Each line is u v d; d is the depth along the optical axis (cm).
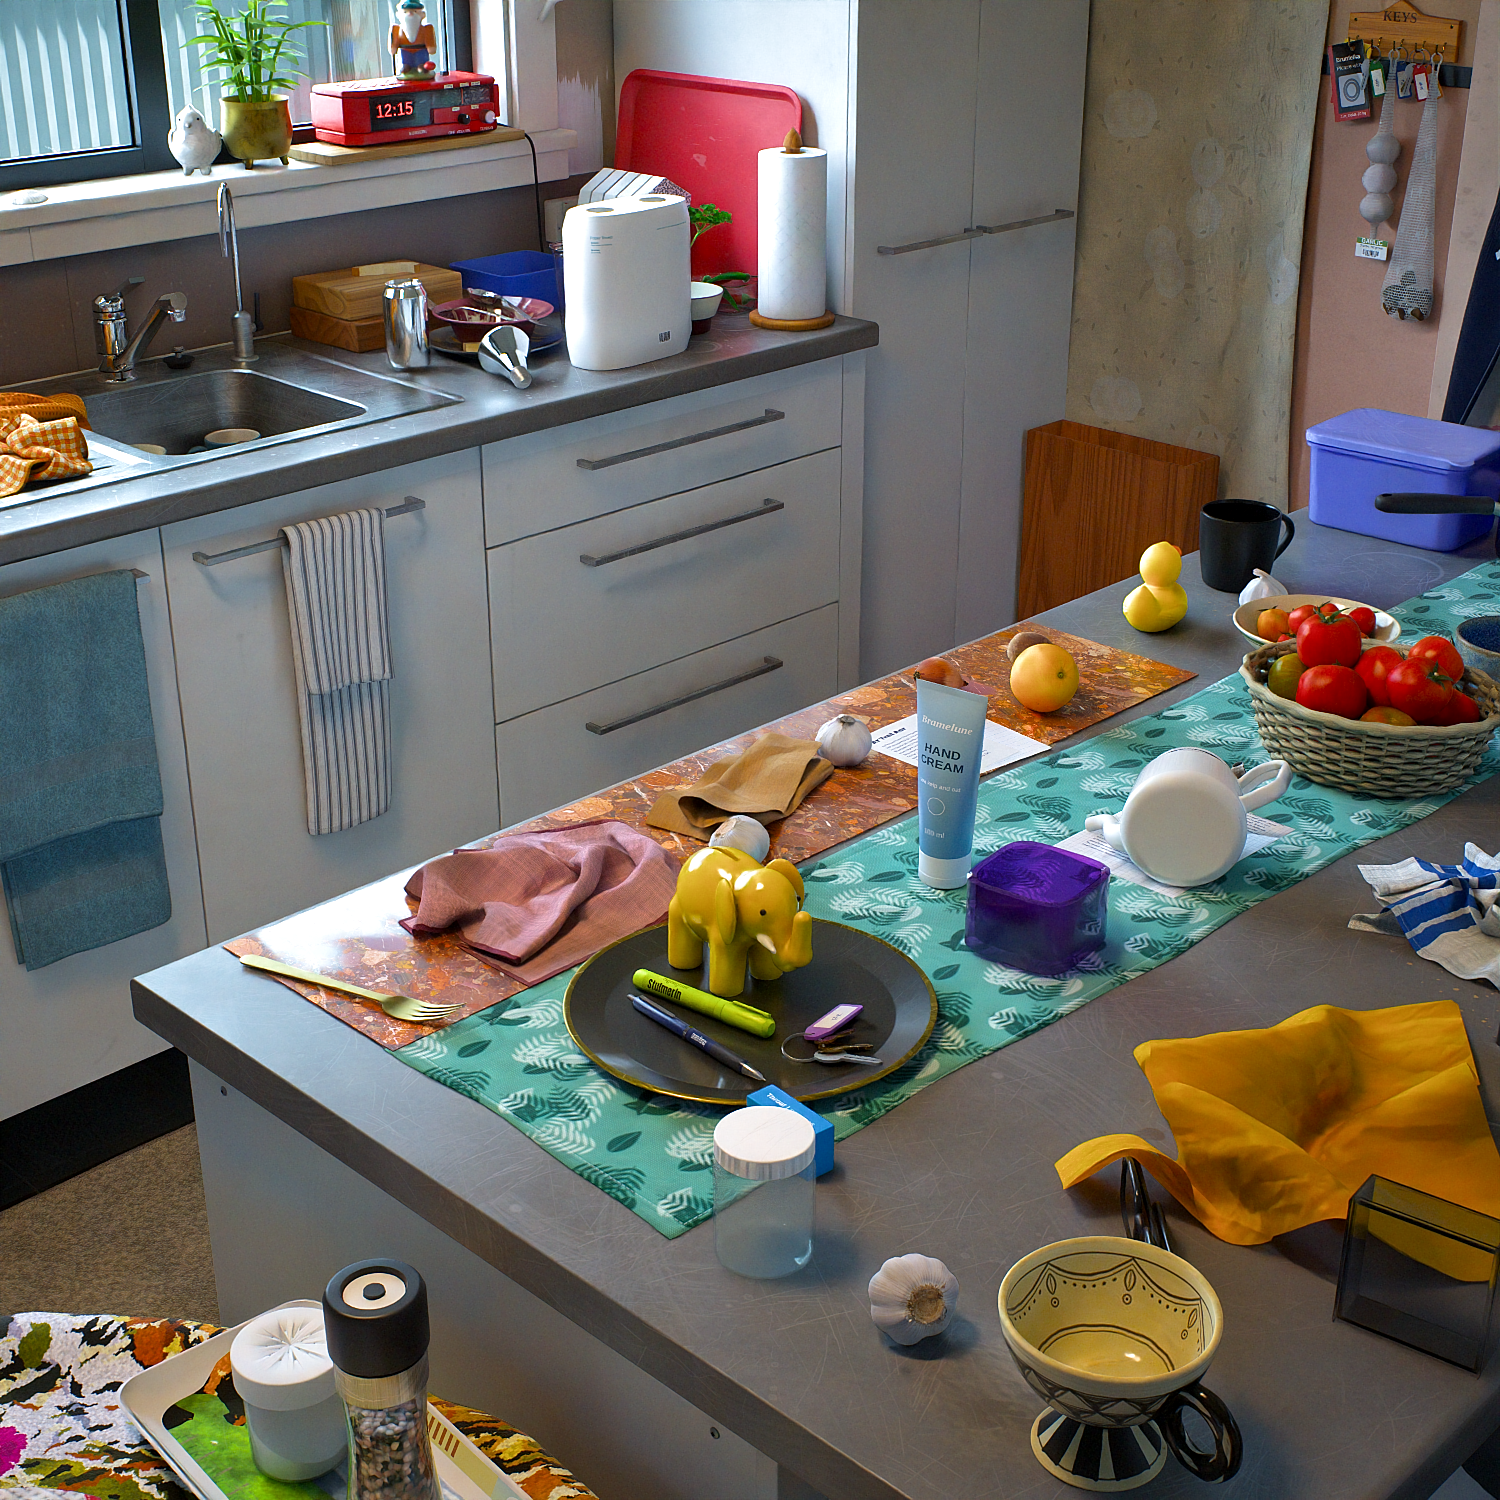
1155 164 376.3
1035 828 185.1
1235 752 199.6
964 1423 118.0
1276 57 353.1
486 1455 136.3
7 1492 134.5
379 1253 152.3
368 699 294.7
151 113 326.4
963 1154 141.2
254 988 160.8
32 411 289.2
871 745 196.0
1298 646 196.9
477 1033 154.8
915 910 171.6
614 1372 134.7
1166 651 223.2
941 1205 136.1
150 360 326.7
